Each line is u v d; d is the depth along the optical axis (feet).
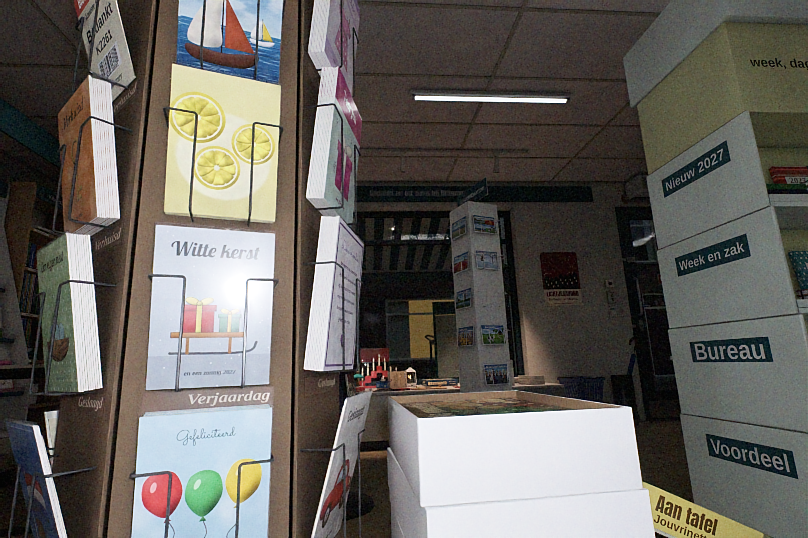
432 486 1.418
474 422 1.480
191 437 1.446
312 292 1.897
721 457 4.498
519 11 8.122
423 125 11.911
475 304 7.237
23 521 6.670
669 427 13.033
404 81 10.024
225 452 1.481
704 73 4.652
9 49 8.616
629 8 8.157
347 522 6.112
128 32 2.034
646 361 14.885
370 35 8.587
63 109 1.911
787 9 4.380
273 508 1.631
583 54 9.349
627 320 15.136
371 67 9.512
